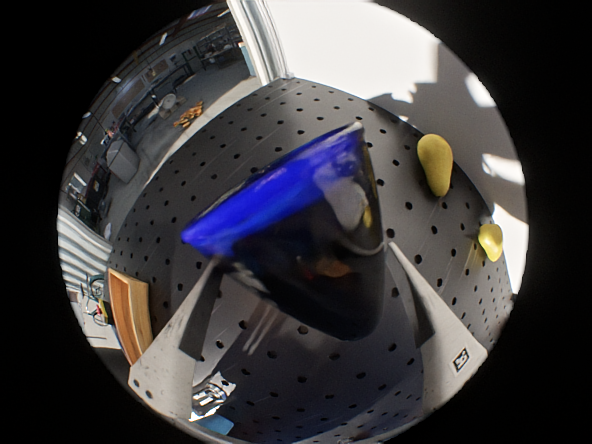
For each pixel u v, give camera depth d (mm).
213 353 178
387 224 204
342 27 123
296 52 273
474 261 153
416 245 188
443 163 165
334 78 295
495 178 103
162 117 2259
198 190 271
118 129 1430
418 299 54
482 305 109
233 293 205
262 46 1190
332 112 287
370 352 154
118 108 1916
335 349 164
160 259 240
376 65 189
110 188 2162
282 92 340
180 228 252
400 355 142
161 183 303
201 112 1926
